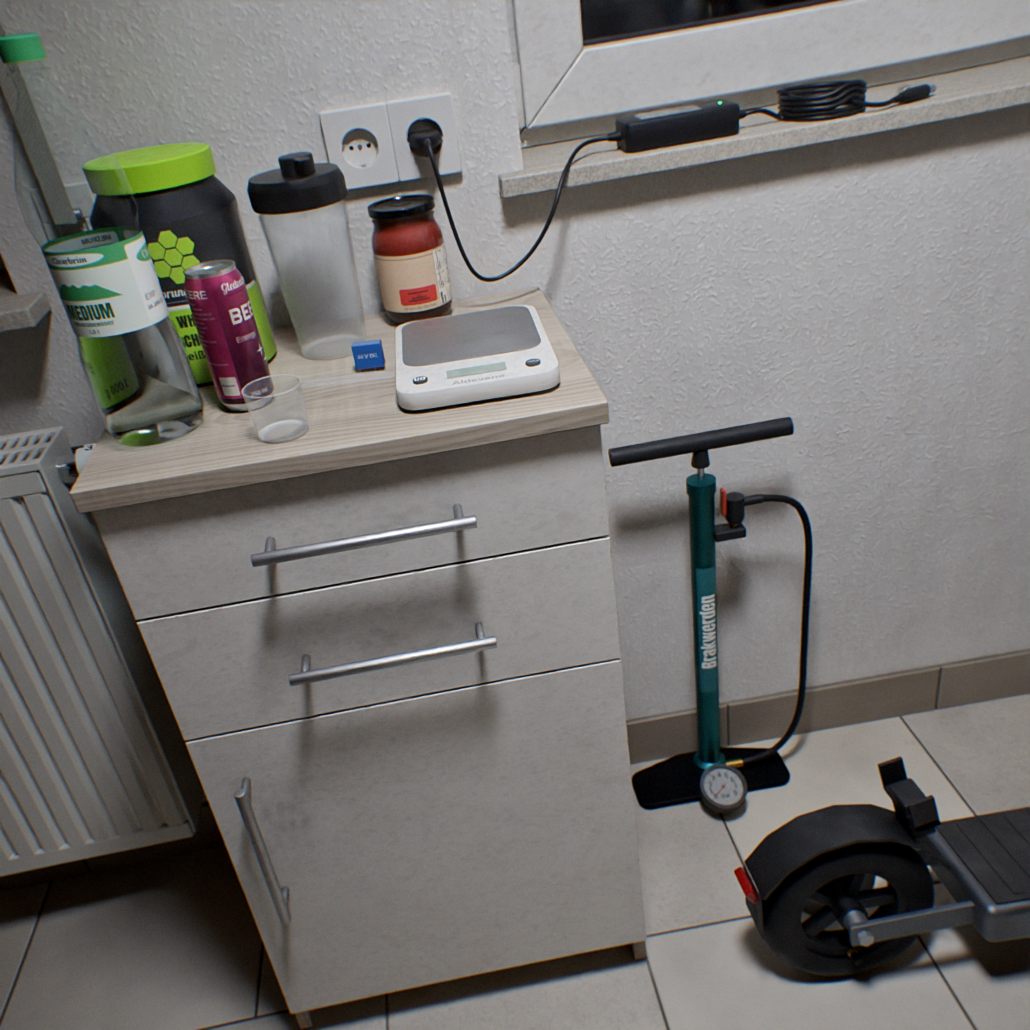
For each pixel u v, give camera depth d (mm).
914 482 1381
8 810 1296
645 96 1178
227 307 866
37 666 1197
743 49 1167
